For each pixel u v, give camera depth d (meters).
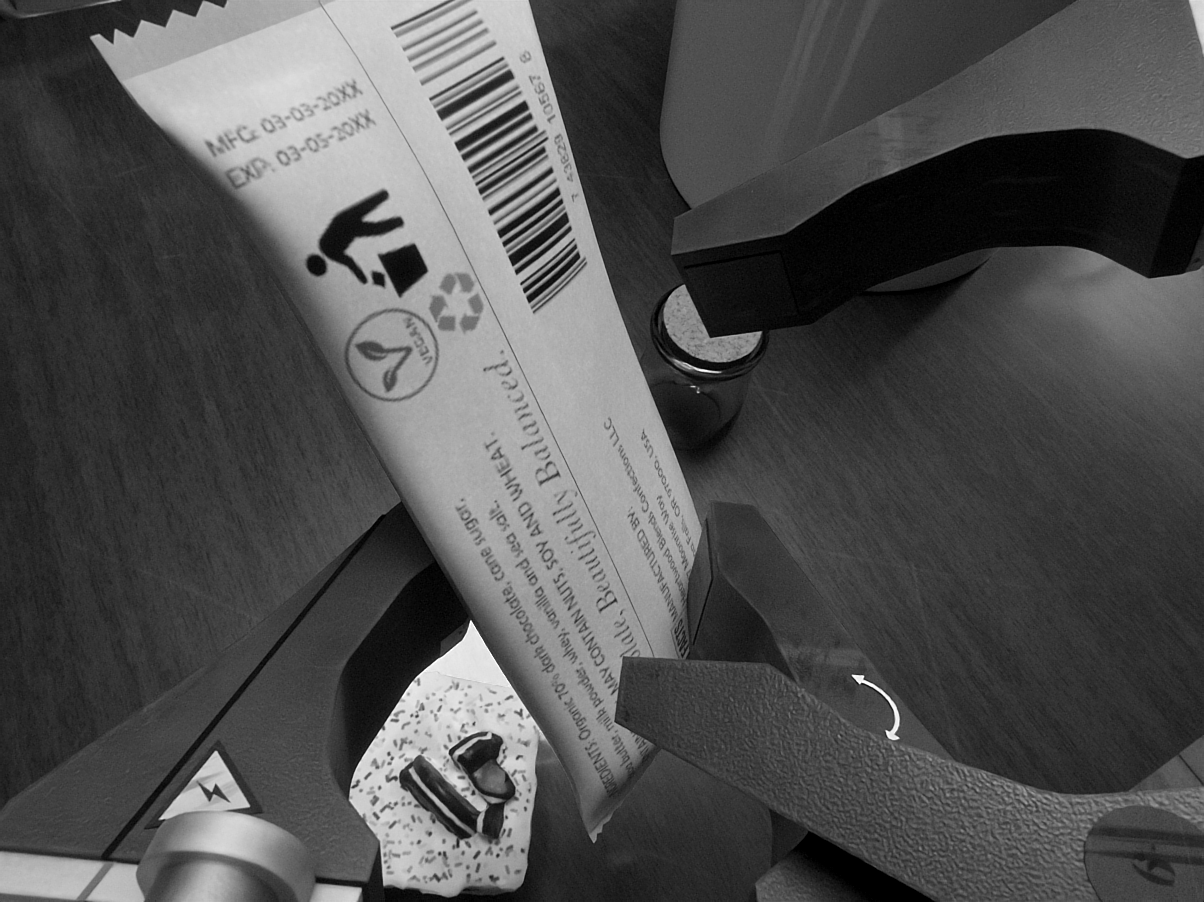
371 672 0.117
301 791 0.092
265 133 0.089
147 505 0.382
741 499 0.413
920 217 0.131
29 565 0.363
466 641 0.364
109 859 0.083
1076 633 0.394
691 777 0.344
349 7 0.096
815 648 0.120
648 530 0.146
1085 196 0.122
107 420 0.402
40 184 0.473
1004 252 0.520
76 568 0.364
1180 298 0.514
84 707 0.336
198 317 0.437
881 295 0.492
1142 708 0.378
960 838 0.080
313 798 0.091
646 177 0.524
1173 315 0.506
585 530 0.132
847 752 0.088
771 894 0.089
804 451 0.431
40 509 0.376
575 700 0.141
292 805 0.090
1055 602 0.401
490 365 0.113
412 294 0.103
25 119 0.497
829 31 0.357
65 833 0.085
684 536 0.158
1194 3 0.115
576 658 0.138
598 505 0.134
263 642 0.108
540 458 0.122
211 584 0.366
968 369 0.469
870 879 0.091
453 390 0.110
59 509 0.377
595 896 0.319
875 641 0.382
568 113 0.548
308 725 0.099
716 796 0.341
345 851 0.087
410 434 0.109
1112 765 0.364
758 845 0.333
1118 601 0.404
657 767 0.345
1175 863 0.072
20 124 0.495
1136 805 0.075
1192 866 0.072
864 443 0.437
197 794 0.089
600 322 0.132
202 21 0.085
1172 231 0.115
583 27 0.596
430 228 0.103
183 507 0.383
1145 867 0.073
